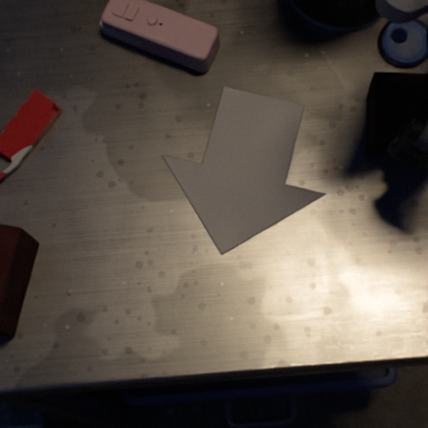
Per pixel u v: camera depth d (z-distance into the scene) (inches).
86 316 26.15
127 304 26.19
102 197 27.18
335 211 26.68
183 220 26.84
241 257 26.42
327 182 26.96
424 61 27.94
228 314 25.96
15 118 27.67
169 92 28.07
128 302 26.21
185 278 26.33
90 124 27.90
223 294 26.13
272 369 25.46
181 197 27.06
